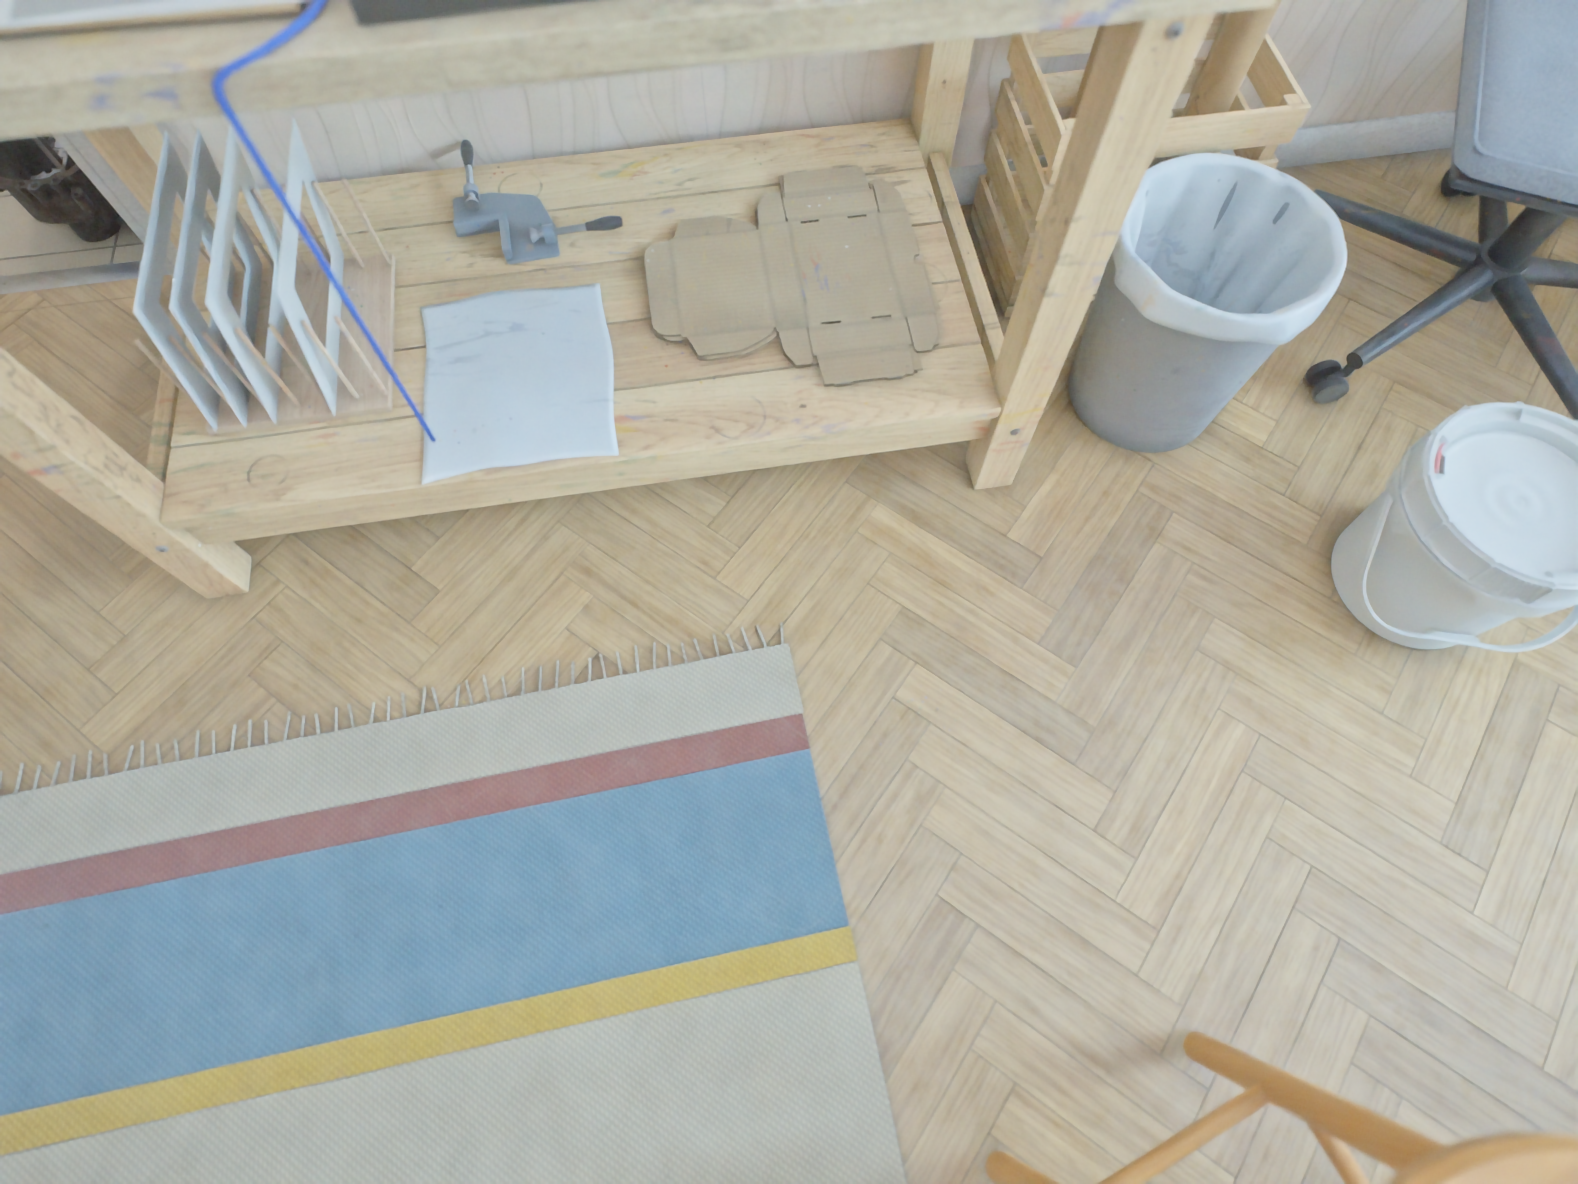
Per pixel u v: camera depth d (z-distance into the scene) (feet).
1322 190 5.224
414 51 1.945
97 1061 3.320
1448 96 5.081
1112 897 3.597
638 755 3.804
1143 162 2.700
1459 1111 3.293
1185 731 3.881
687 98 4.335
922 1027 3.399
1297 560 4.226
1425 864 3.656
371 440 3.697
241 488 3.600
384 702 3.917
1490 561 3.333
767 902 3.562
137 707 3.902
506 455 3.651
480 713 3.876
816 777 3.790
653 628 4.067
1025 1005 3.432
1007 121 4.373
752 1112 3.262
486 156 4.439
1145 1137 3.254
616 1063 3.325
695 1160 3.199
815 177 4.277
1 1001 3.401
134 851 3.631
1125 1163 3.221
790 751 3.815
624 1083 3.298
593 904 3.556
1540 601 3.392
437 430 3.709
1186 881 3.623
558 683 3.957
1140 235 4.082
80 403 4.561
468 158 4.264
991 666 4.000
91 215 4.758
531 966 3.461
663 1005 3.409
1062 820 3.722
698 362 3.870
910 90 4.492
